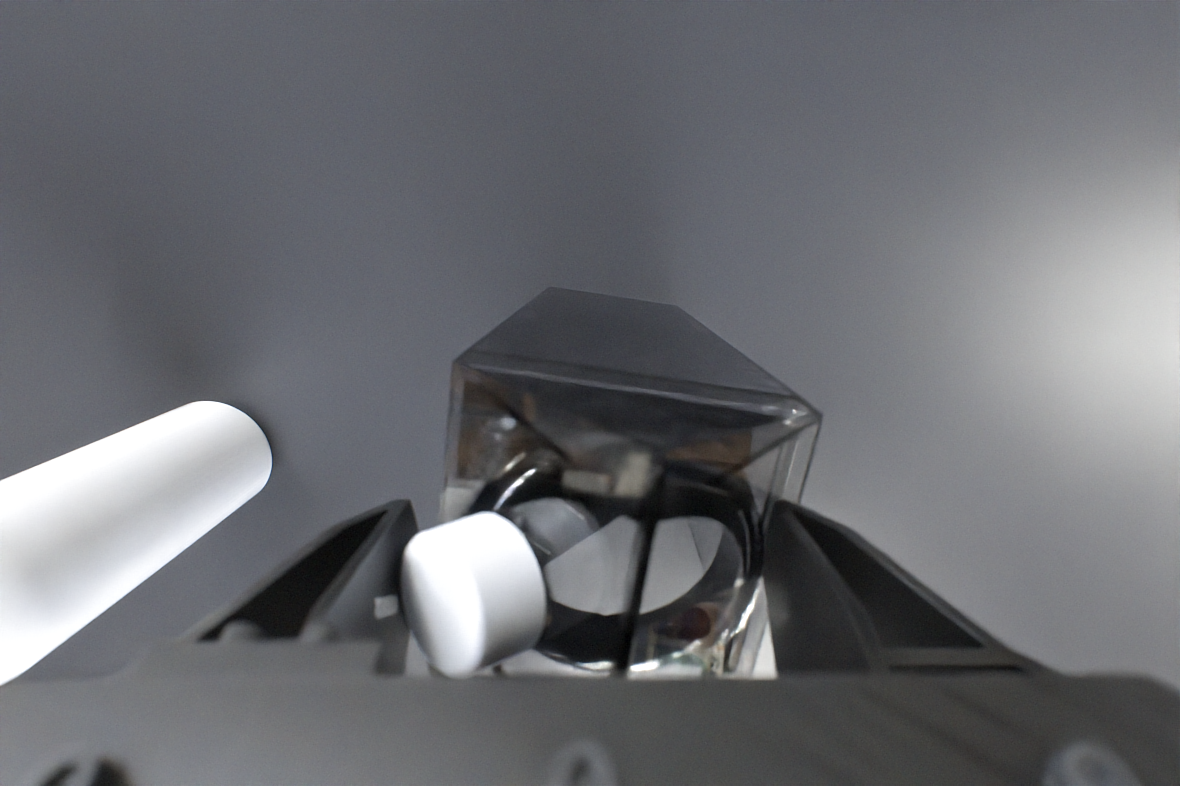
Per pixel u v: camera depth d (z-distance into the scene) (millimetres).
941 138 301
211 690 51
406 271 320
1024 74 292
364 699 50
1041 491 358
